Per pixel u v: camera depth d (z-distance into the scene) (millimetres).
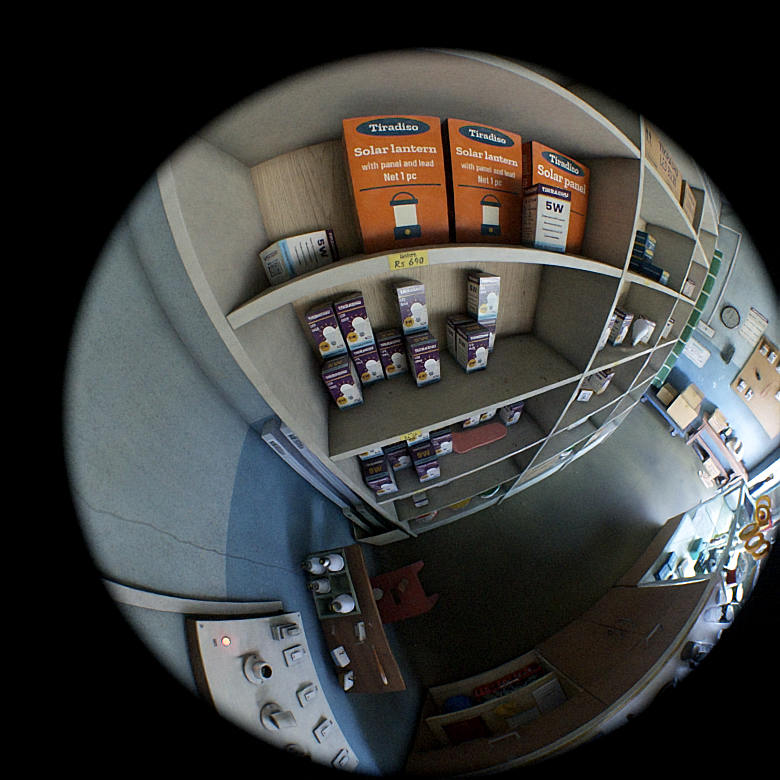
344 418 398
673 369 1472
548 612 790
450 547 1206
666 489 1083
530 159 138
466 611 897
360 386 436
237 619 143
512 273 416
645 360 595
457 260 176
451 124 88
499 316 505
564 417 710
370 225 185
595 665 235
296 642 216
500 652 664
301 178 151
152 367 154
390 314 415
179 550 129
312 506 698
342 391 378
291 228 213
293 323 310
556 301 430
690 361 1184
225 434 363
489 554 1142
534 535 1177
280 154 96
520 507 1333
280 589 320
